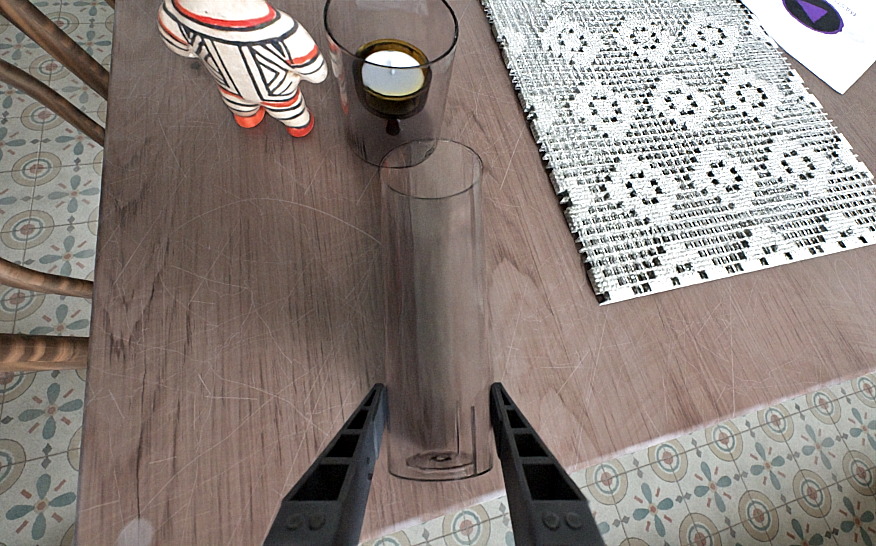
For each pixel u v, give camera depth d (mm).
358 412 137
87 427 164
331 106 248
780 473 969
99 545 150
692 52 324
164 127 223
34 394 792
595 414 199
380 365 192
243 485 164
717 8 351
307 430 176
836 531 936
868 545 935
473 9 305
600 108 278
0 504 719
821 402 1061
